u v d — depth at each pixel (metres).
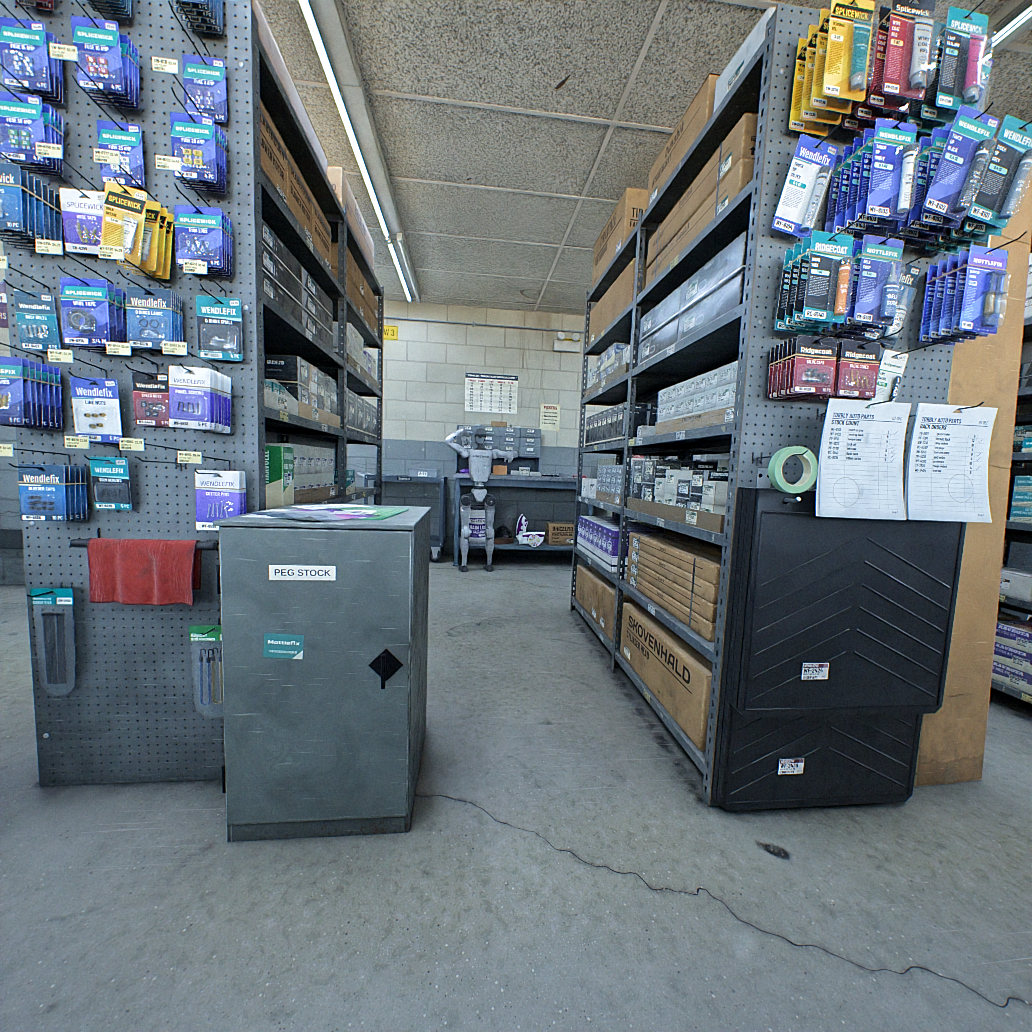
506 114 2.130
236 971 0.845
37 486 1.134
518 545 4.496
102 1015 0.771
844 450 1.089
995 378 1.386
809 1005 0.827
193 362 1.223
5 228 1.035
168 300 1.145
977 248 1.077
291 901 0.984
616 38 1.738
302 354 2.000
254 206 1.204
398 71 1.917
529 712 1.786
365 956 0.880
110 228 1.067
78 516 1.192
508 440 4.563
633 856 1.133
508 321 4.746
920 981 0.874
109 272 1.180
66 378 1.193
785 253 1.127
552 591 3.581
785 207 1.116
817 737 1.275
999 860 1.164
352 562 1.074
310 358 2.072
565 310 4.698
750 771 1.262
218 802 1.258
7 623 2.489
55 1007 0.780
